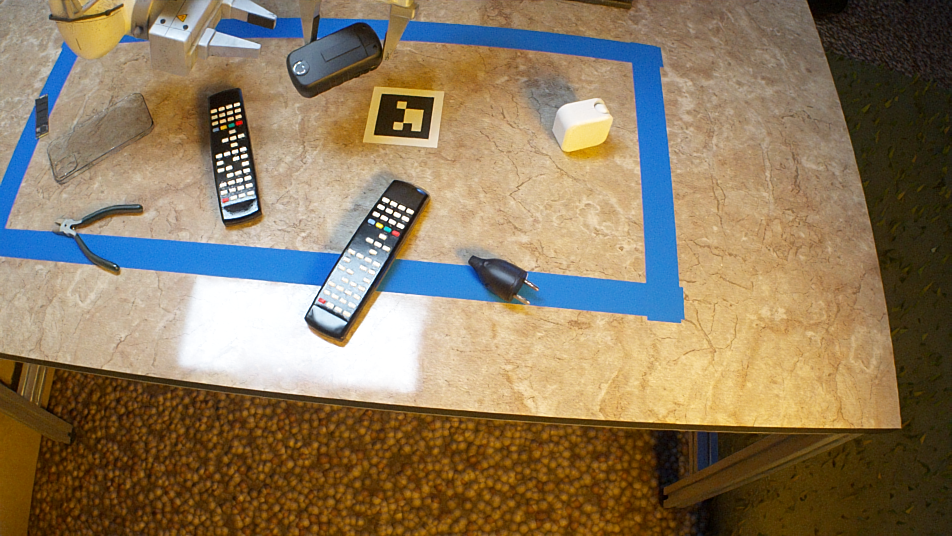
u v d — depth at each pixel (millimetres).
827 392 709
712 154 821
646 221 773
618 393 691
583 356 704
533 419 690
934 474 1486
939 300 1697
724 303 741
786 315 742
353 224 741
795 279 762
